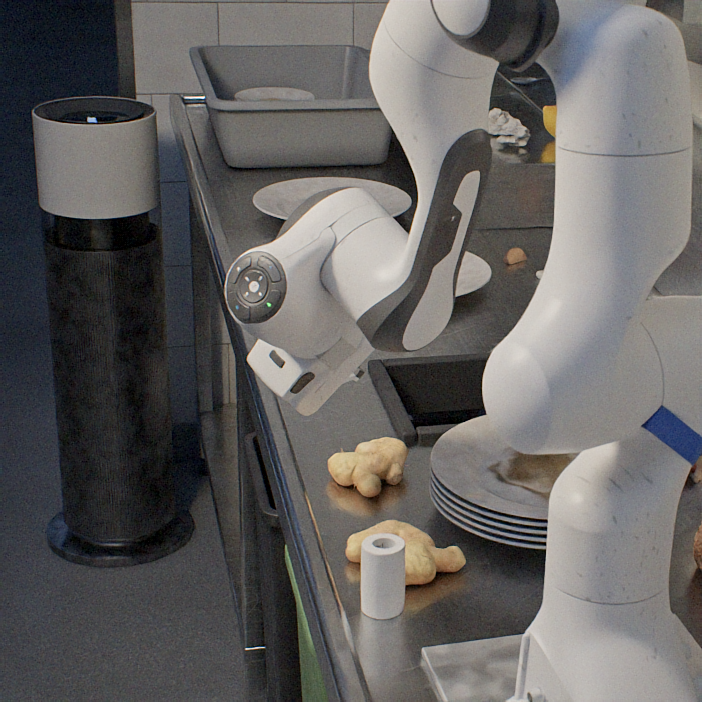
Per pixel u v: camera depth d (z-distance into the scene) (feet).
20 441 13.078
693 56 5.063
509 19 4.000
